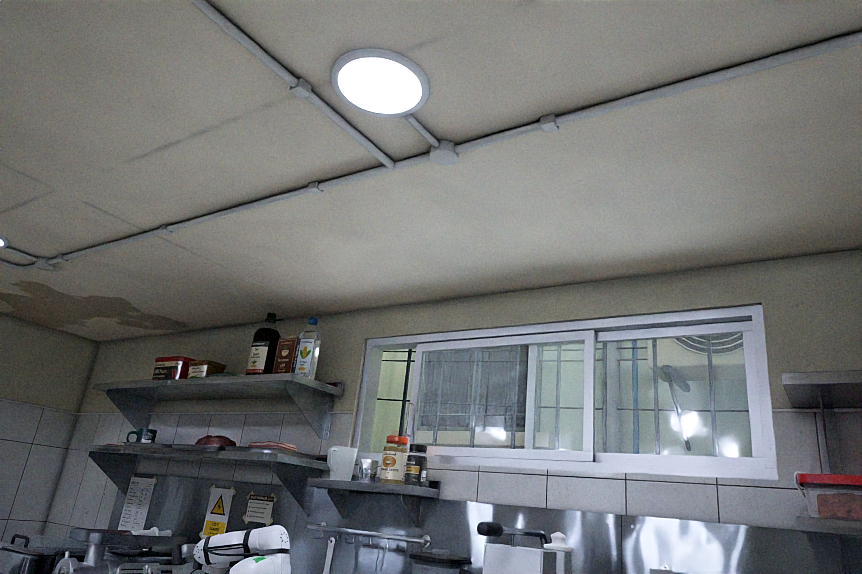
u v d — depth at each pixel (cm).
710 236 170.8
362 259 211.8
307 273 230.0
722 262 185.6
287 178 164.0
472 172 151.9
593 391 200.2
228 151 154.1
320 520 236.8
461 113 130.3
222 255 221.4
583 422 198.2
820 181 140.6
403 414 247.4
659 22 102.2
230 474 274.6
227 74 126.0
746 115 121.8
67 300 298.0
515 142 138.2
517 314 221.9
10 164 172.3
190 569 238.2
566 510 186.9
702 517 167.2
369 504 227.0
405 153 146.9
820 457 157.4
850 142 126.5
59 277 265.0
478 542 198.7
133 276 253.7
